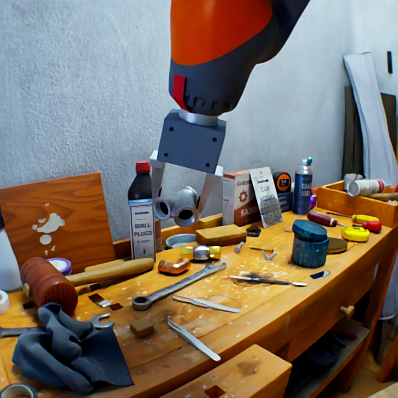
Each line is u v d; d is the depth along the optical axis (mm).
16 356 350
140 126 834
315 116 1339
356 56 1400
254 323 491
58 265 649
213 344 445
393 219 869
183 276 648
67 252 723
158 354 423
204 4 318
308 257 658
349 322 1150
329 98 1394
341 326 1134
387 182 1319
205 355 422
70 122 713
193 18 335
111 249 791
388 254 999
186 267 660
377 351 1353
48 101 665
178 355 422
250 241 817
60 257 712
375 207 913
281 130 1200
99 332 394
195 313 523
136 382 367
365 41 1462
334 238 778
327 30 1306
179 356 420
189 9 332
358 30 1471
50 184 704
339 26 1382
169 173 929
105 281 622
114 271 604
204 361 410
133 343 445
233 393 348
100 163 790
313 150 1377
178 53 375
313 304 582
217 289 598
